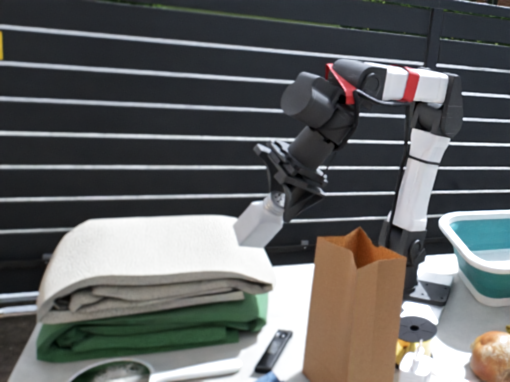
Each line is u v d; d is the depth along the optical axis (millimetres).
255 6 2248
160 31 2135
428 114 1089
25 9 1949
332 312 837
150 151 2229
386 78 912
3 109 1998
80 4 2010
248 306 966
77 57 2048
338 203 2615
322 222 2607
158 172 2262
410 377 861
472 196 2910
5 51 1957
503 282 1137
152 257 926
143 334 889
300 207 902
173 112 2227
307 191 885
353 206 2650
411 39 2552
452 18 2607
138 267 881
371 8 2441
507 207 3020
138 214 2272
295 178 831
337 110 855
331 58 2426
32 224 2128
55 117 2068
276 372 887
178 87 2211
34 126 2049
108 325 866
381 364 842
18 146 2045
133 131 2186
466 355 1000
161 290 881
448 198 2853
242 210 2440
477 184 2903
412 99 999
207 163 2330
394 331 842
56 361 837
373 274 796
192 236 1021
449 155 2790
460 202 2889
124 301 856
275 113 2390
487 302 1167
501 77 2796
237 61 2274
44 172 2100
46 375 812
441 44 2619
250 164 2403
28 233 2131
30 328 2025
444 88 1059
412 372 860
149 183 2259
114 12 2059
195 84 2233
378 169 2655
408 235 1076
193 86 2232
